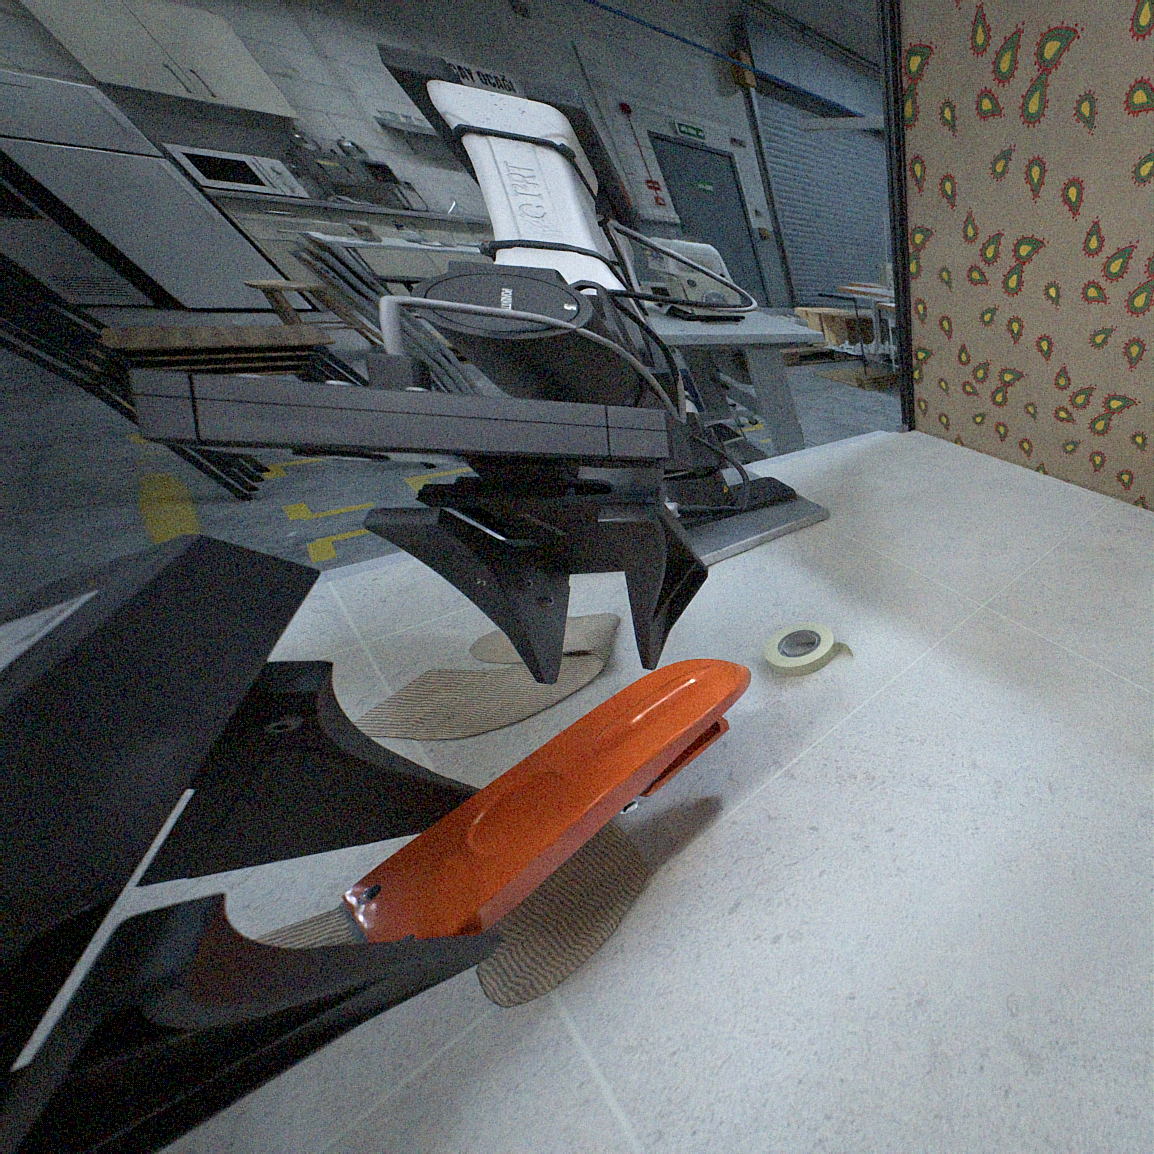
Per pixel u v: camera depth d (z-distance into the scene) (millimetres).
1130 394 590
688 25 4615
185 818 134
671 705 213
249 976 100
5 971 80
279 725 133
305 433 130
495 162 259
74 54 2576
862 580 458
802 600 422
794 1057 185
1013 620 432
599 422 161
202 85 2874
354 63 3354
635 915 217
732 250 5969
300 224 3249
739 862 240
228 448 128
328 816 156
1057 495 690
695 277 1431
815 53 5381
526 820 177
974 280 618
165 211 2843
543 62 4022
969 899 238
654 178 4996
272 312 3327
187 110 2992
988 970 215
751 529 489
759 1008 196
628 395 230
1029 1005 206
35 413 1714
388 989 134
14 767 69
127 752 79
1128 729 341
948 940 223
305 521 1358
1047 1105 182
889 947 218
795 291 6838
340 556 1248
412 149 3715
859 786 281
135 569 104
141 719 83
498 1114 165
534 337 177
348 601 360
